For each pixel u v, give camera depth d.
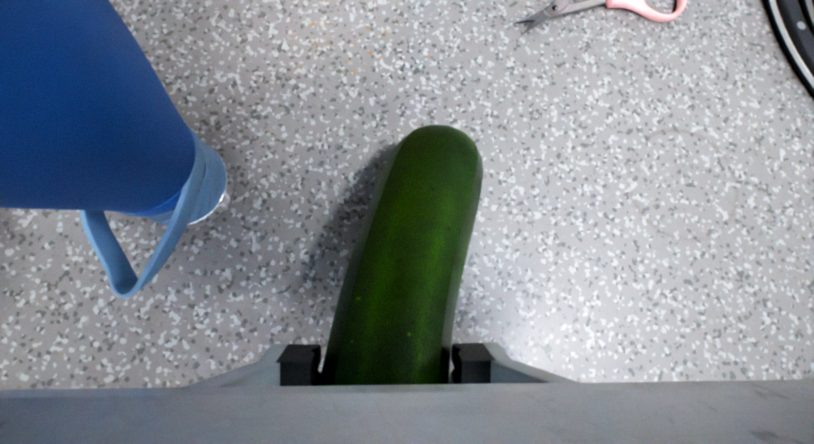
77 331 0.185
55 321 0.185
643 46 0.239
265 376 0.101
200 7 0.222
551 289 0.206
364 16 0.229
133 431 0.058
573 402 0.068
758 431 0.061
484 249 0.207
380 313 0.119
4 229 0.192
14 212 0.194
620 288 0.209
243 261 0.197
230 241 0.199
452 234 0.143
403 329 0.116
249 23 0.222
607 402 0.068
